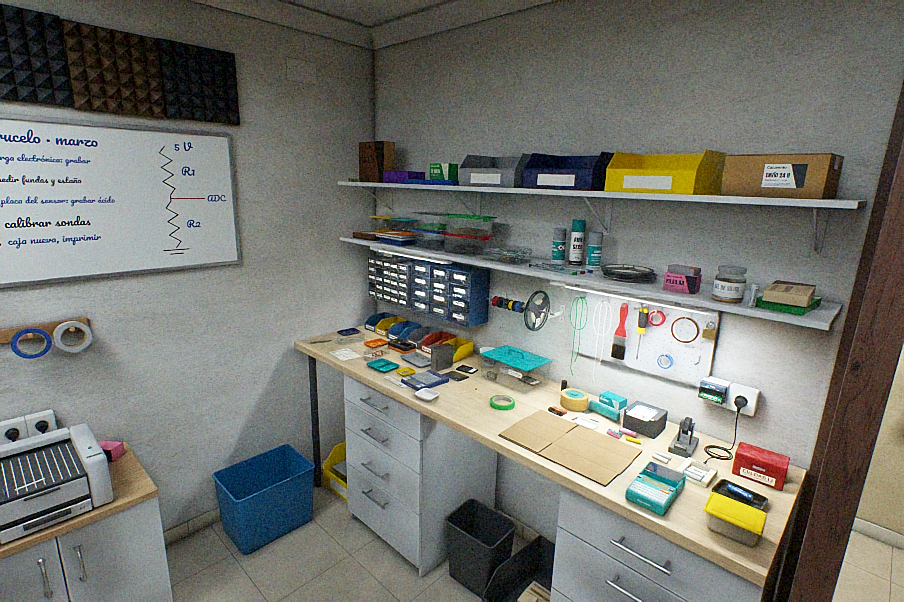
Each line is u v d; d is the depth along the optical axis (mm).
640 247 1769
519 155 2073
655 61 1631
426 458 2019
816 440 1476
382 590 2082
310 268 2592
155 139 1950
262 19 2160
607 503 1351
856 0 1263
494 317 2323
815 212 1240
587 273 1747
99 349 1954
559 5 1838
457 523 2181
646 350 1794
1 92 1591
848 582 2197
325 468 2767
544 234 2049
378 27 2452
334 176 2593
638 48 1662
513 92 2044
